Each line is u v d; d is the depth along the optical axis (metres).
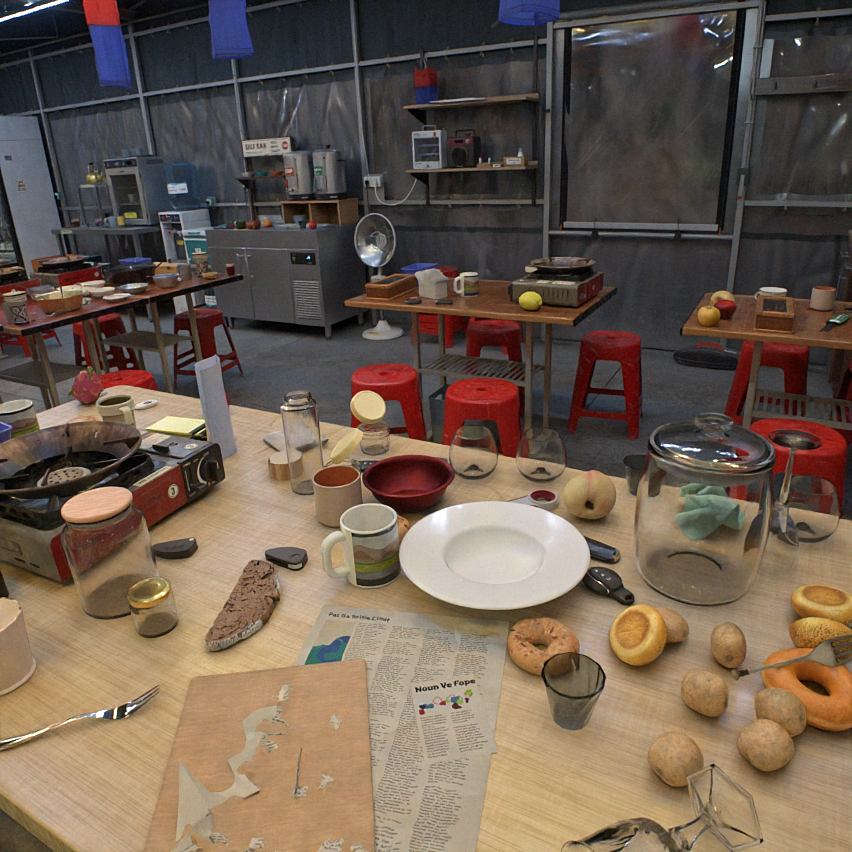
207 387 1.285
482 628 0.833
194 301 5.939
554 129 4.274
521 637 0.775
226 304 5.403
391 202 5.015
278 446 1.372
